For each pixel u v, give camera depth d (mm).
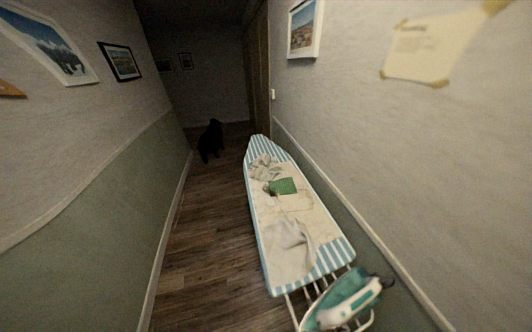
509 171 157
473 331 213
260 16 1186
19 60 452
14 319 374
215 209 1524
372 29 309
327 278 857
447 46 190
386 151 355
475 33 160
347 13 361
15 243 379
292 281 400
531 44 133
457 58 183
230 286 960
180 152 1940
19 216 392
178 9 1567
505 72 147
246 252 1169
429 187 267
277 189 713
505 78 148
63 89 550
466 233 209
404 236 336
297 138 930
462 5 165
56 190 479
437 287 260
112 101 858
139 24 1209
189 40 2419
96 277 549
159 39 2234
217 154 2447
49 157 475
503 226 168
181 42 2392
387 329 408
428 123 250
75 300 466
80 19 656
